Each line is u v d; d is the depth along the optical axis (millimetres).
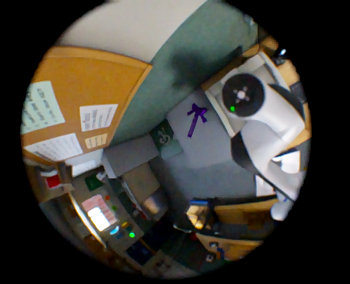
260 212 714
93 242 893
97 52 126
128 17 94
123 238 1472
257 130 118
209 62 363
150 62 252
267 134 100
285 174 97
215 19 136
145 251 1510
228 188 1253
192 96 655
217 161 645
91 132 426
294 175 83
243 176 1062
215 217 1365
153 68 285
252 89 83
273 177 106
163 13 108
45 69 71
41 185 255
